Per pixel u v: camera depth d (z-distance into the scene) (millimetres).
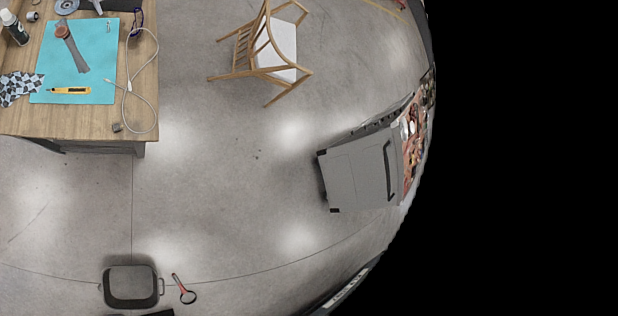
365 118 1615
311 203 1369
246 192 1450
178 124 1665
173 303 1137
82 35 945
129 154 1469
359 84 1765
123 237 1352
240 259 1252
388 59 1903
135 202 1450
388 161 703
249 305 1070
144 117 806
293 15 2098
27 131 787
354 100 1697
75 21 977
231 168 1525
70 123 799
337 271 1031
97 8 930
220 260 1261
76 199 1456
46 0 1044
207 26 2017
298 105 1699
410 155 587
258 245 1283
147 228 1377
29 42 944
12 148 1594
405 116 690
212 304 1112
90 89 834
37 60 902
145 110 816
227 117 1677
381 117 991
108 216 1411
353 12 2187
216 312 1076
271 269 1188
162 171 1532
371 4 2314
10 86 820
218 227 1361
